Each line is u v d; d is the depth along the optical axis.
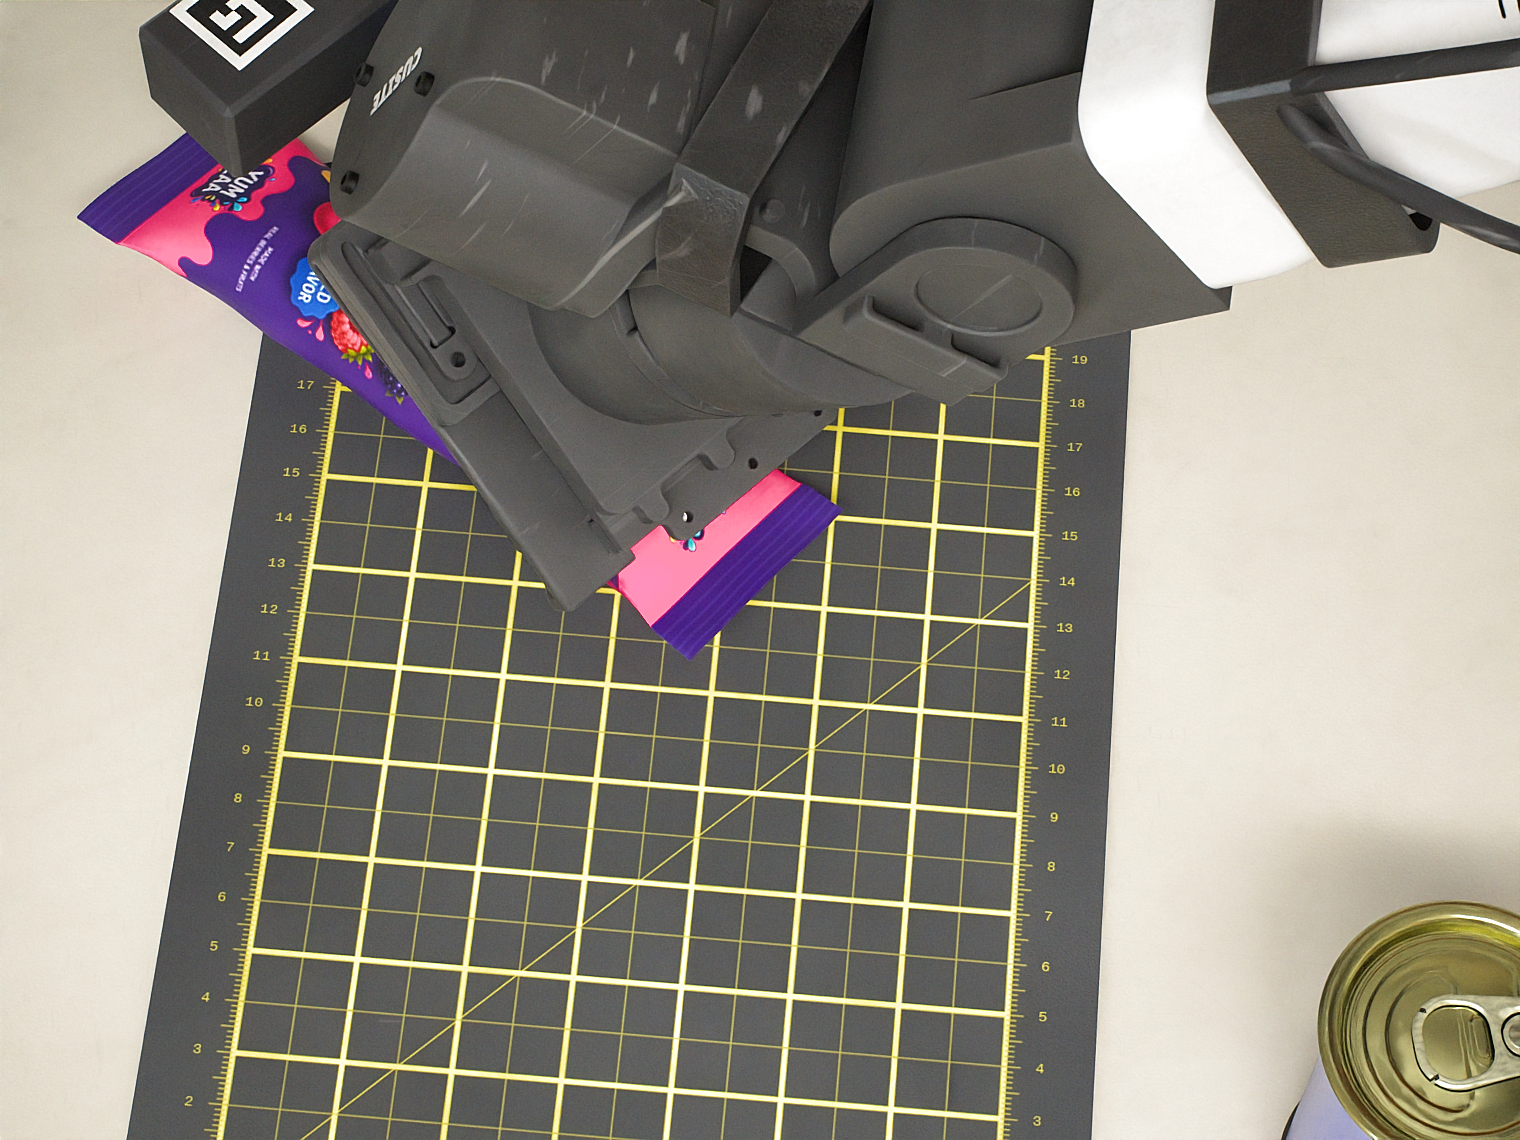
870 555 0.953
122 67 1.020
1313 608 0.951
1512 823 0.925
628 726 0.931
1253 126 0.649
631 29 0.720
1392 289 0.993
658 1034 0.895
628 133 0.712
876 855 0.917
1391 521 0.962
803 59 0.716
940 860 0.916
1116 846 0.921
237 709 0.932
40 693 0.936
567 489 0.867
